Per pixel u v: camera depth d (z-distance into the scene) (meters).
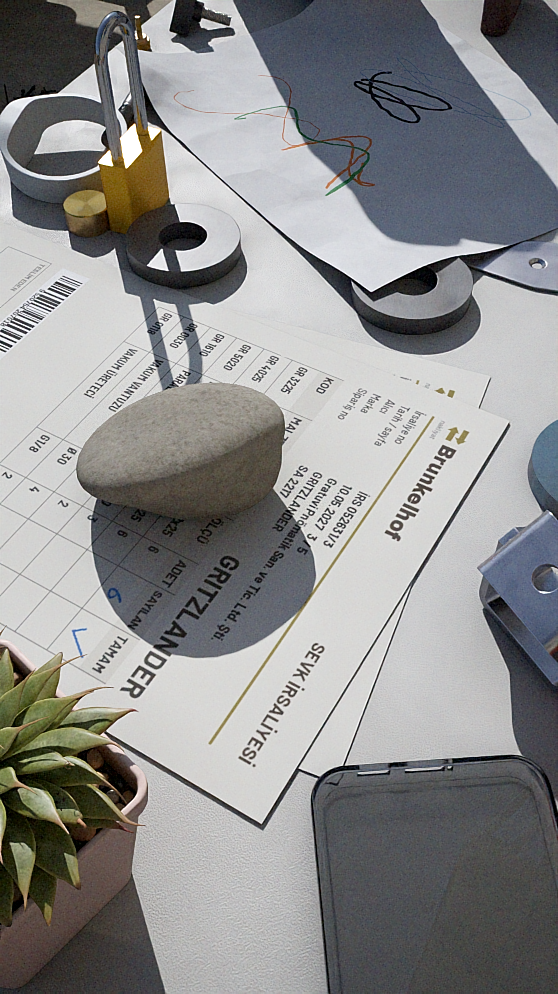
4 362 0.458
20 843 0.234
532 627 0.320
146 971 0.291
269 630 0.363
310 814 0.320
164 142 0.577
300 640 0.360
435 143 0.568
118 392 0.444
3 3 2.329
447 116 0.587
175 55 0.634
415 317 0.459
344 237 0.508
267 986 0.288
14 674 0.280
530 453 0.417
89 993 0.288
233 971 0.291
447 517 0.395
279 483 0.408
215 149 0.569
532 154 0.560
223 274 0.495
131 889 0.306
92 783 0.245
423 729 0.338
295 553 0.385
